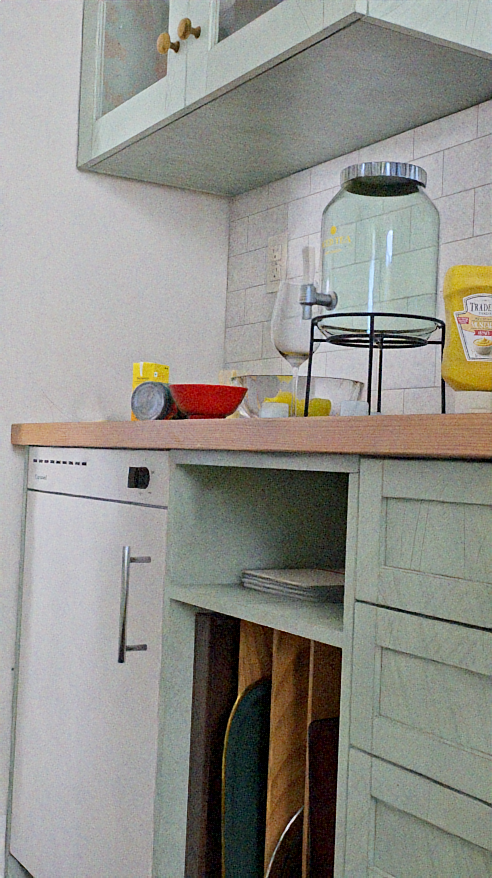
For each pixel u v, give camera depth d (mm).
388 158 1839
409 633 1065
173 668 1518
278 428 1234
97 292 2165
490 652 968
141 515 1606
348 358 1910
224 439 1341
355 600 1147
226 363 2287
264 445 1259
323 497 1651
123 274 2194
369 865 1106
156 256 2233
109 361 2178
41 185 2104
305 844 1329
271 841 1404
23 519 2052
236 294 2265
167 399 1662
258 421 1273
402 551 1093
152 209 2228
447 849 1016
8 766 2070
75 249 2140
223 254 2316
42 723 1913
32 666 1971
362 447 1096
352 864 1126
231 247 2293
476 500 993
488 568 986
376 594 1113
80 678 1775
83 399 2149
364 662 1125
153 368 1784
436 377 1705
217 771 1541
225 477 1562
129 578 1554
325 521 1653
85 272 2151
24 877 2047
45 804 1881
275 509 1606
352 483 1158
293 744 1422
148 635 1566
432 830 1035
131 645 1557
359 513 1144
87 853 1715
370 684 1114
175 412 1686
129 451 1654
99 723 1700
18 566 2080
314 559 1643
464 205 1669
